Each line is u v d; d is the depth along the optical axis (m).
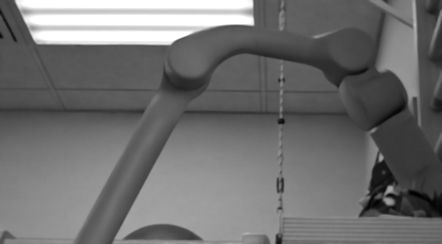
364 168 6.193
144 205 6.194
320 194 6.153
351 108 1.457
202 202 6.179
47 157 6.337
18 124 6.424
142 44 5.487
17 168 6.323
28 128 6.411
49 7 5.137
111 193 1.363
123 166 1.379
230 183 6.210
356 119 1.460
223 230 6.112
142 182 1.386
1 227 6.197
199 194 6.198
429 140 2.743
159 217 6.162
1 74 5.944
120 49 5.576
